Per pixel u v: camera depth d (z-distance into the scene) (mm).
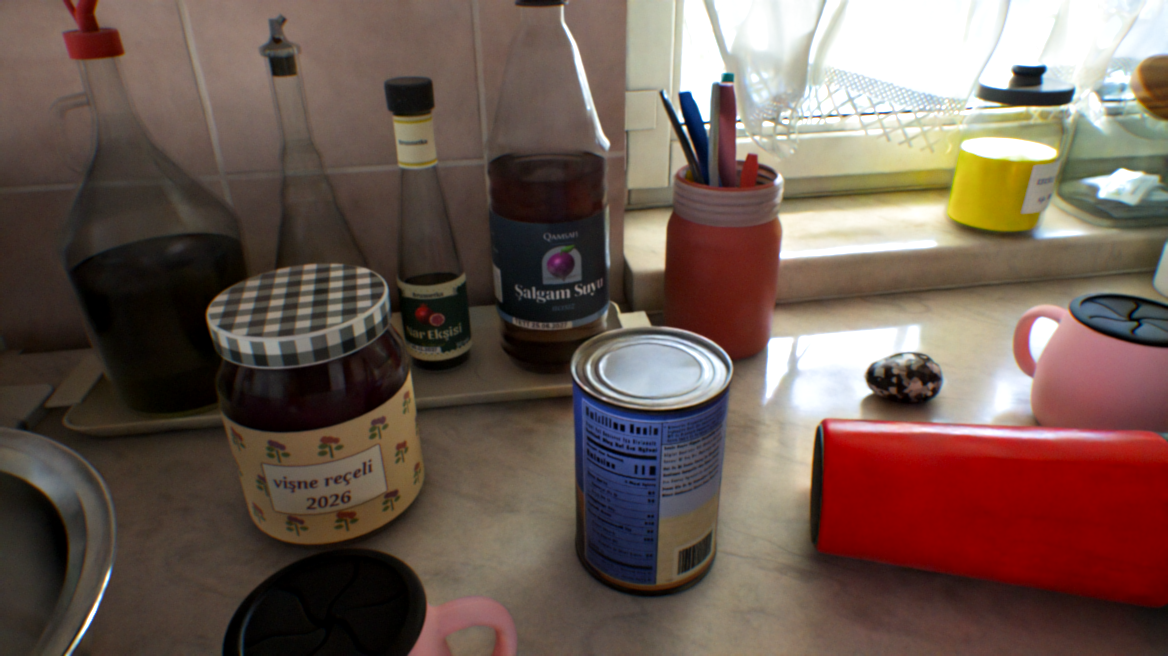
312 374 385
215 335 362
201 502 447
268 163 578
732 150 544
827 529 367
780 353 588
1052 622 360
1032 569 346
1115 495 333
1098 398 447
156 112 550
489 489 452
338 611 272
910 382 509
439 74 567
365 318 369
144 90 542
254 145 571
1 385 567
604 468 350
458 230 626
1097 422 451
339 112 569
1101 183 725
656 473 342
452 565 399
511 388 545
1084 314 456
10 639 318
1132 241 691
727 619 365
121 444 499
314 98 562
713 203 521
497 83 576
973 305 654
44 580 312
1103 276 701
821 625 361
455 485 456
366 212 607
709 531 377
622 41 576
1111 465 340
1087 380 449
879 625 361
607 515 362
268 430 372
